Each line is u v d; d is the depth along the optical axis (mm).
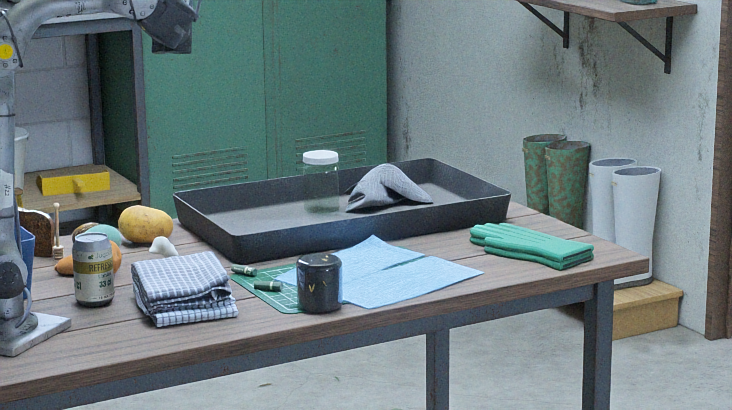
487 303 2705
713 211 4576
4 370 2360
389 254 2881
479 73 5620
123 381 2452
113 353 2423
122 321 2568
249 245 2839
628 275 2848
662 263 4842
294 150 5871
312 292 2574
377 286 2705
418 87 6021
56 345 2460
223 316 2563
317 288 2571
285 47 5751
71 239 3013
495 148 5596
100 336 2496
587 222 5162
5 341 2438
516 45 5385
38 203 5412
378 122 6022
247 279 2758
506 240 2877
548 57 5226
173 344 2458
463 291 2690
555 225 3069
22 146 5422
